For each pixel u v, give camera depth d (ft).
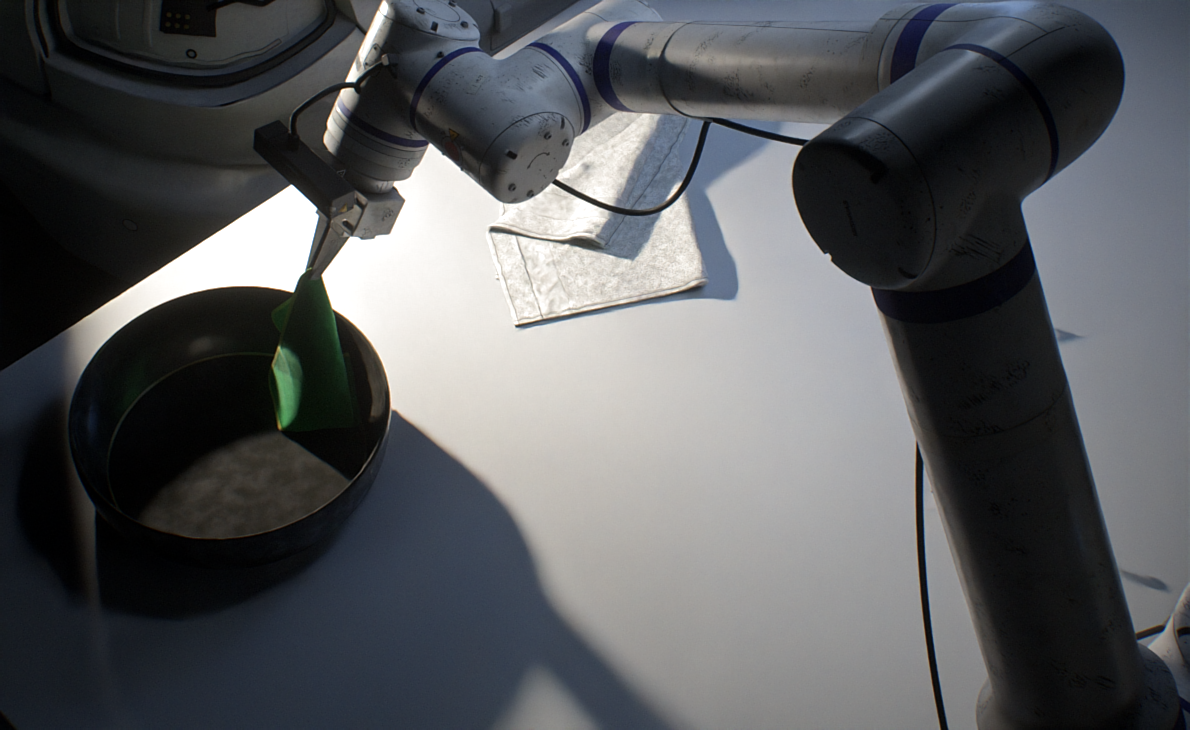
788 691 6.374
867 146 4.357
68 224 9.383
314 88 8.516
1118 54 4.710
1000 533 4.757
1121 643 4.937
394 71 6.166
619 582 6.642
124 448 6.960
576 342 7.352
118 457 6.933
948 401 4.636
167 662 6.400
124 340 7.013
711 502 6.872
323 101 8.578
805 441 7.061
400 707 6.307
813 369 7.287
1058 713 4.953
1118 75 4.683
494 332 7.377
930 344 4.581
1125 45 8.552
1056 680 4.909
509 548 6.726
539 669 6.410
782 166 8.005
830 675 6.417
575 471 6.951
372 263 7.600
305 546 6.585
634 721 6.290
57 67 8.669
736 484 6.927
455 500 6.856
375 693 6.339
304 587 6.604
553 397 7.173
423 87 6.109
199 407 7.090
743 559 6.715
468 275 7.568
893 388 7.234
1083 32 4.658
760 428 7.096
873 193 4.364
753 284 7.567
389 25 6.188
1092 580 4.835
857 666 6.442
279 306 7.116
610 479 6.930
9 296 11.315
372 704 6.312
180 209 8.889
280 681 6.361
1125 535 6.814
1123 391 7.246
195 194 8.881
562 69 6.119
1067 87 4.567
